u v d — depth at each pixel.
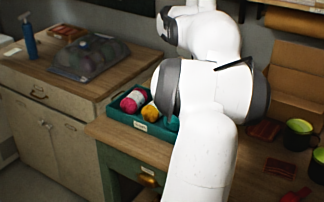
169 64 0.628
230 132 0.564
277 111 1.365
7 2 2.640
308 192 1.085
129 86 1.820
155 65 1.970
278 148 1.252
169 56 1.995
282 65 1.484
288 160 1.202
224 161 0.563
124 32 2.105
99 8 2.128
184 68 0.624
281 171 1.153
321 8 1.159
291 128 1.208
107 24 2.154
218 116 0.576
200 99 0.608
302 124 1.225
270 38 1.606
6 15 2.729
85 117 1.727
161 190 1.303
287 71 1.478
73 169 2.053
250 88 0.619
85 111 1.702
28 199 2.234
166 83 0.614
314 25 1.311
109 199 1.593
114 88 1.702
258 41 1.646
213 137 0.553
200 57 0.673
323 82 1.413
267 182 1.122
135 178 1.363
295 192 1.087
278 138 1.296
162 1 1.845
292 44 1.434
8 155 2.420
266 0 1.246
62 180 2.207
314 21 1.309
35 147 2.203
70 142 1.923
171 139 1.268
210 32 0.651
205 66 0.629
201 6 0.970
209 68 0.626
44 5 2.410
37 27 2.575
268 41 1.618
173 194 0.593
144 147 1.269
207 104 0.607
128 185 2.129
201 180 0.563
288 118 1.353
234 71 0.630
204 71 0.620
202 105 0.606
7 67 1.930
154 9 1.886
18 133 2.247
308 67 1.428
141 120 1.317
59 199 2.230
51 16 2.423
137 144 1.283
